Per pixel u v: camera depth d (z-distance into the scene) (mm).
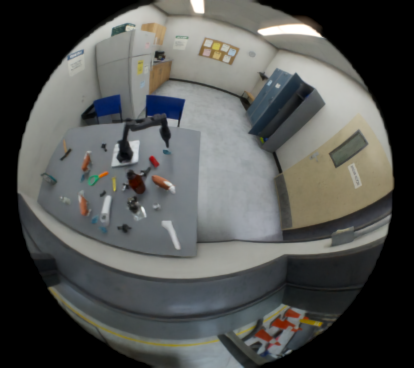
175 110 873
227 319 133
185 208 516
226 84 2919
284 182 1654
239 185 1598
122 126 582
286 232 1435
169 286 156
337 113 539
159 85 2240
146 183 503
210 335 92
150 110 842
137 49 418
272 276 219
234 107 2752
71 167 344
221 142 1854
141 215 423
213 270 301
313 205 1021
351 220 376
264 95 1869
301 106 1023
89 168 407
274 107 1449
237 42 1214
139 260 305
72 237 185
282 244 543
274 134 1768
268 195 1717
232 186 1553
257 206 1555
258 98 2113
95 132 491
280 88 1331
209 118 2075
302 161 1289
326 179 849
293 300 136
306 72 725
